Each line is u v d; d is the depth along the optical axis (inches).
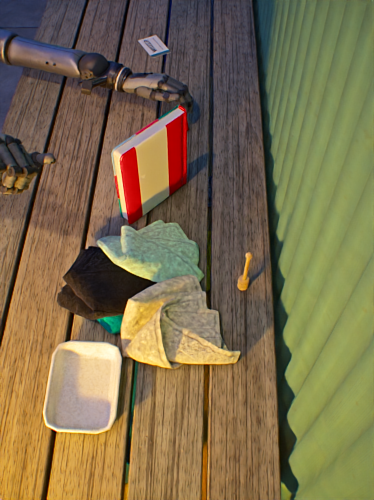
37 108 51.83
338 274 25.58
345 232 26.30
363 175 23.22
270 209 50.01
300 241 34.38
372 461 19.35
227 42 57.94
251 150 48.95
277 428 35.29
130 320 37.15
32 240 43.28
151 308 37.74
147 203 43.80
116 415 35.65
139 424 35.34
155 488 33.10
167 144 40.57
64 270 41.78
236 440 34.82
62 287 40.01
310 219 32.07
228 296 40.70
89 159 48.14
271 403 36.21
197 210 45.10
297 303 34.74
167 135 39.82
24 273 41.59
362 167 23.06
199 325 38.31
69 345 37.22
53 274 41.57
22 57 50.33
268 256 42.69
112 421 34.26
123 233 40.61
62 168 47.53
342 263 24.88
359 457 20.43
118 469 33.71
